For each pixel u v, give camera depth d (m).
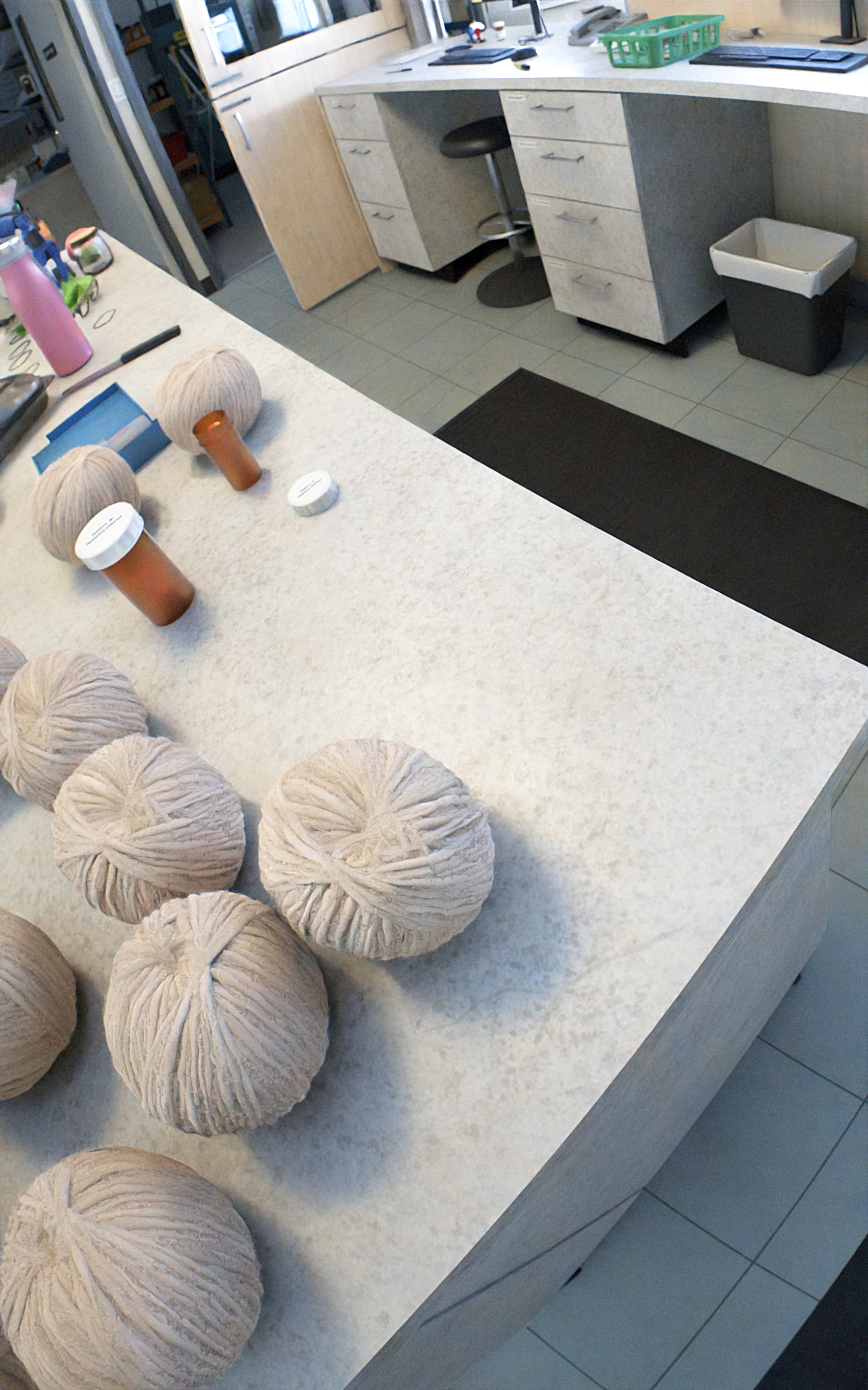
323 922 0.229
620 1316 0.576
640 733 0.372
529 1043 0.253
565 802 0.344
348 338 2.549
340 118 2.359
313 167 2.523
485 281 2.725
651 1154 0.570
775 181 2.269
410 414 2.132
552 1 3.761
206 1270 0.124
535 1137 0.221
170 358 0.751
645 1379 0.504
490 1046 0.251
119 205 2.822
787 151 2.164
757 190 2.213
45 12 1.977
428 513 0.509
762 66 1.490
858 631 1.444
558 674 0.402
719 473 1.817
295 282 2.655
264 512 0.522
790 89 1.327
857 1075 0.847
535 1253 0.354
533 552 0.474
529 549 0.476
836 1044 0.886
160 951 0.204
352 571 0.470
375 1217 0.185
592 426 1.993
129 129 2.428
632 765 0.358
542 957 0.284
